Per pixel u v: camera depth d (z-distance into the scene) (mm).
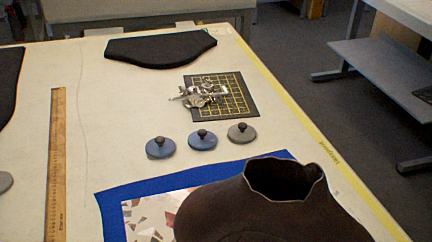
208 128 995
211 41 1356
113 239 724
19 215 768
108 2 1750
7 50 1312
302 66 3111
